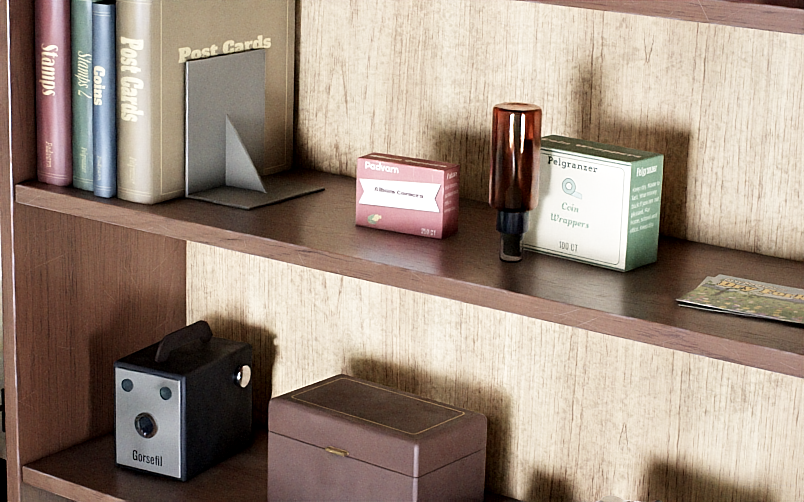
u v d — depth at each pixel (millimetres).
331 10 1793
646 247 1525
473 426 1676
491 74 1701
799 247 1555
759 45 1541
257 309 1921
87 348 1866
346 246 1559
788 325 1375
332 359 1876
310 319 1882
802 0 1305
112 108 1684
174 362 1796
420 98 1752
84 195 1708
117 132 1687
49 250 1798
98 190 1705
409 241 1581
